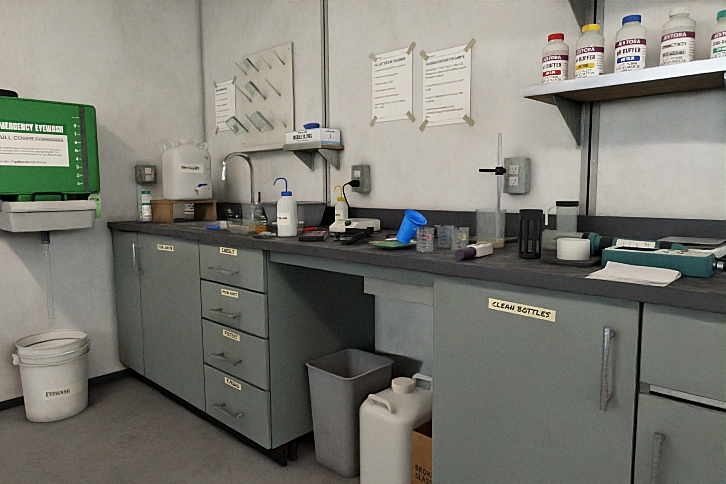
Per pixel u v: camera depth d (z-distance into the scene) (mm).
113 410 2484
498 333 1191
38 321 2582
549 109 1667
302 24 2466
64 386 2379
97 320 2789
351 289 2166
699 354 914
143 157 2910
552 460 1124
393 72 2099
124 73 2803
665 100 1437
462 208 1927
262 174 2792
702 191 1393
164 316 2421
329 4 2328
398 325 2197
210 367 2154
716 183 1370
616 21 1507
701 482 928
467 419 1271
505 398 1192
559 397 1101
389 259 1379
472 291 1231
